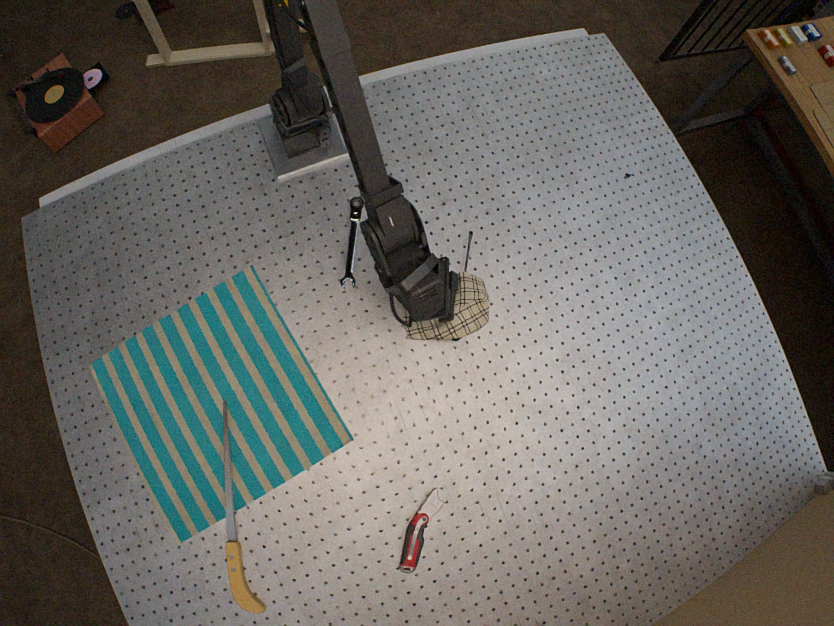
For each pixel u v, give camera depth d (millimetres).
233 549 708
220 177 884
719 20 2276
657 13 2207
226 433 761
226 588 706
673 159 996
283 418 785
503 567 758
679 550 788
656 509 804
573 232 921
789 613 585
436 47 1965
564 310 879
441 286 636
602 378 855
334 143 907
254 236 857
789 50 1195
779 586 652
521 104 987
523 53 1024
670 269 925
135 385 771
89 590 1319
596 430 830
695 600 750
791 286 1868
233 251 847
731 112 1837
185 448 756
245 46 1860
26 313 1523
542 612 743
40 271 800
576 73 1026
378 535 754
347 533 750
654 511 803
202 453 757
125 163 872
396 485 777
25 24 1839
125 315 799
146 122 1753
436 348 839
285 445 775
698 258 939
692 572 778
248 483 753
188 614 687
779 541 769
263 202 875
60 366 768
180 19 1900
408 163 922
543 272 893
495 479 794
